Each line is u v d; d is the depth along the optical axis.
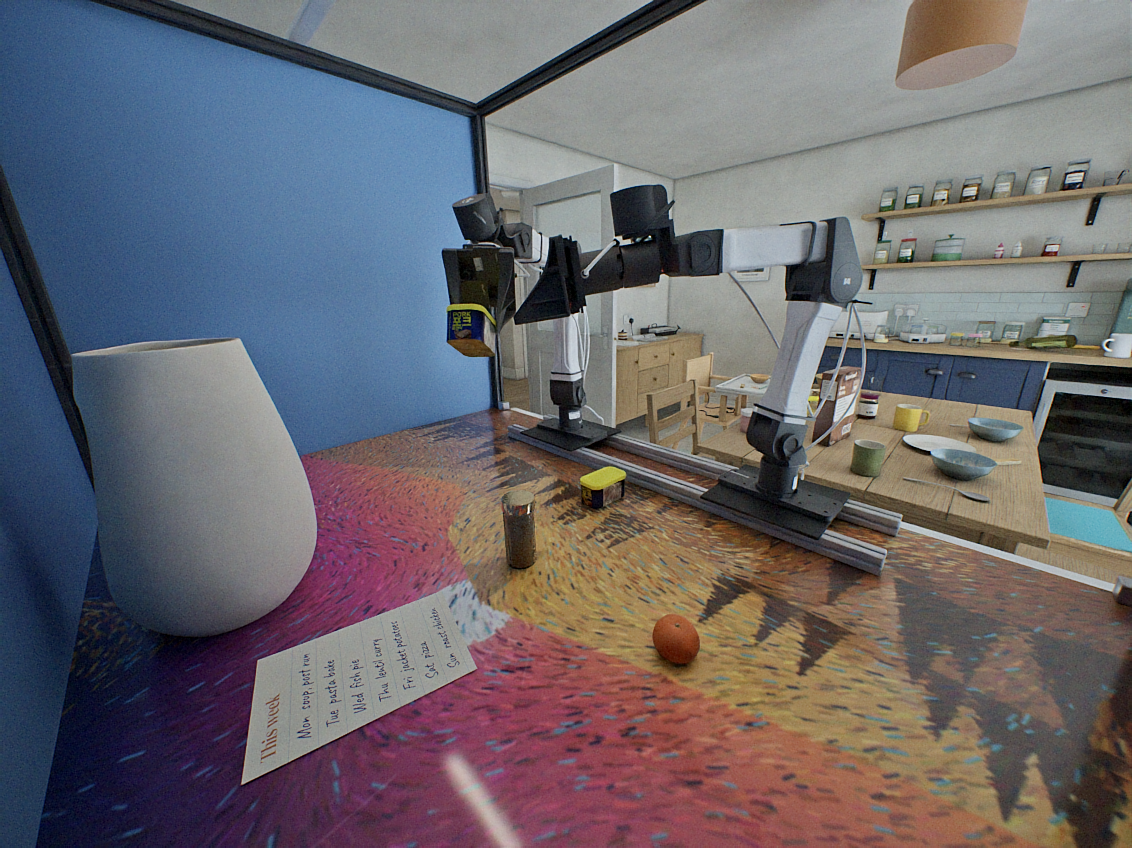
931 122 2.894
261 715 0.415
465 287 0.649
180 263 0.860
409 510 0.801
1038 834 0.315
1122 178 2.395
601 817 0.330
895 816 0.327
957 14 1.242
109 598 0.582
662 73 2.170
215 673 0.463
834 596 0.559
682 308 4.555
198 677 0.458
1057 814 0.327
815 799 0.339
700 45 1.925
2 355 0.554
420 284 1.223
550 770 0.363
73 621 0.523
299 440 1.076
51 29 0.699
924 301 3.114
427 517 0.775
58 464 0.649
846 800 0.338
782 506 0.718
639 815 0.331
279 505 0.512
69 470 0.697
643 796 0.343
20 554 0.437
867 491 1.194
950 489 1.191
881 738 0.384
